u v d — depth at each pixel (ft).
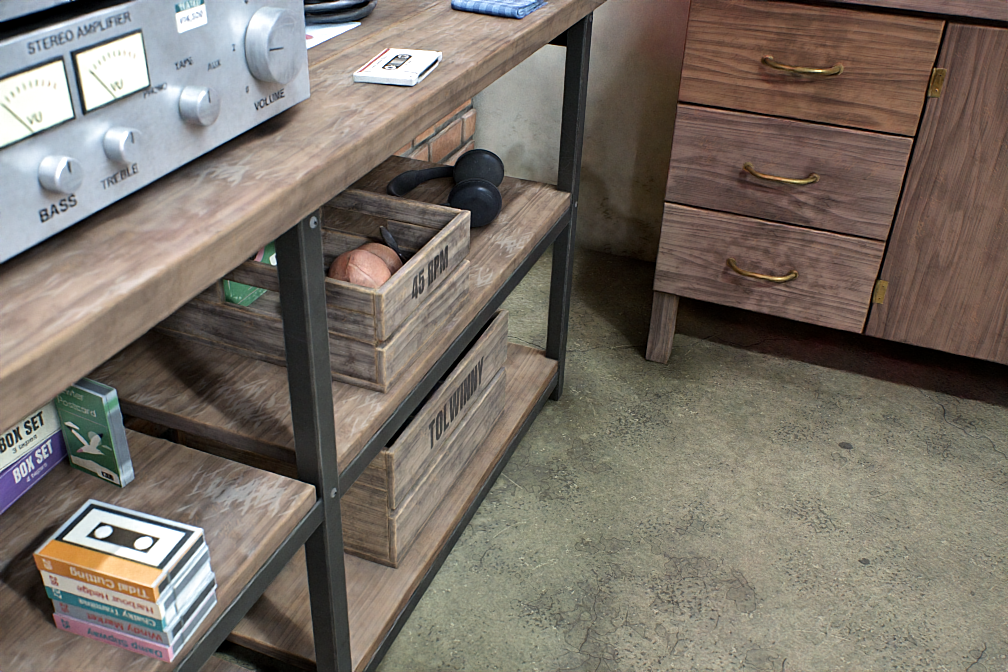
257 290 4.182
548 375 5.776
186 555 2.586
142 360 3.821
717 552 4.984
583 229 7.790
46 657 2.607
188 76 2.426
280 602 4.221
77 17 2.097
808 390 6.251
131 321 2.056
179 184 2.498
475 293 4.357
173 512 3.097
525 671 4.317
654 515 5.205
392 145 3.006
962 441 5.844
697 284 5.998
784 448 5.732
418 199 5.201
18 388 1.804
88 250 2.176
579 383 6.237
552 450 5.648
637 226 7.601
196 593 2.667
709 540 5.057
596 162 7.469
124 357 3.835
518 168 7.744
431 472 4.543
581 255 7.762
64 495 3.148
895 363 6.556
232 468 3.287
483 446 5.182
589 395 6.128
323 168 2.651
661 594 4.729
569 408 6.003
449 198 4.853
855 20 4.951
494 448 5.170
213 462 3.311
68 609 2.641
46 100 2.018
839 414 6.039
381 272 3.587
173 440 4.927
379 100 3.105
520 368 5.825
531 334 6.724
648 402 6.084
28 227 2.059
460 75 3.374
